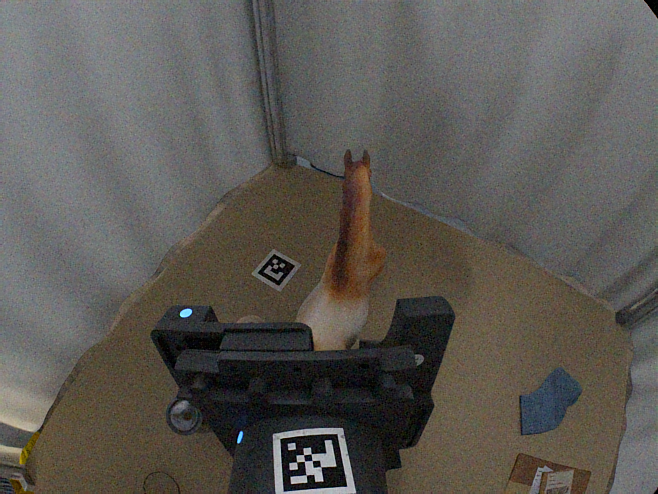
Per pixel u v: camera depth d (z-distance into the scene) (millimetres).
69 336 367
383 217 606
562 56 239
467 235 577
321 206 625
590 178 343
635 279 373
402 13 339
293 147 727
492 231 545
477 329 450
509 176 435
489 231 548
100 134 316
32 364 292
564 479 256
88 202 334
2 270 222
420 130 479
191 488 298
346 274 187
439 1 285
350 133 583
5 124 170
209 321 100
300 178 684
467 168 492
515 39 274
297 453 69
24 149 212
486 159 464
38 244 274
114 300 458
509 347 425
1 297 229
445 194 558
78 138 277
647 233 303
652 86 157
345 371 79
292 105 618
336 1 361
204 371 80
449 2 280
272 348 82
